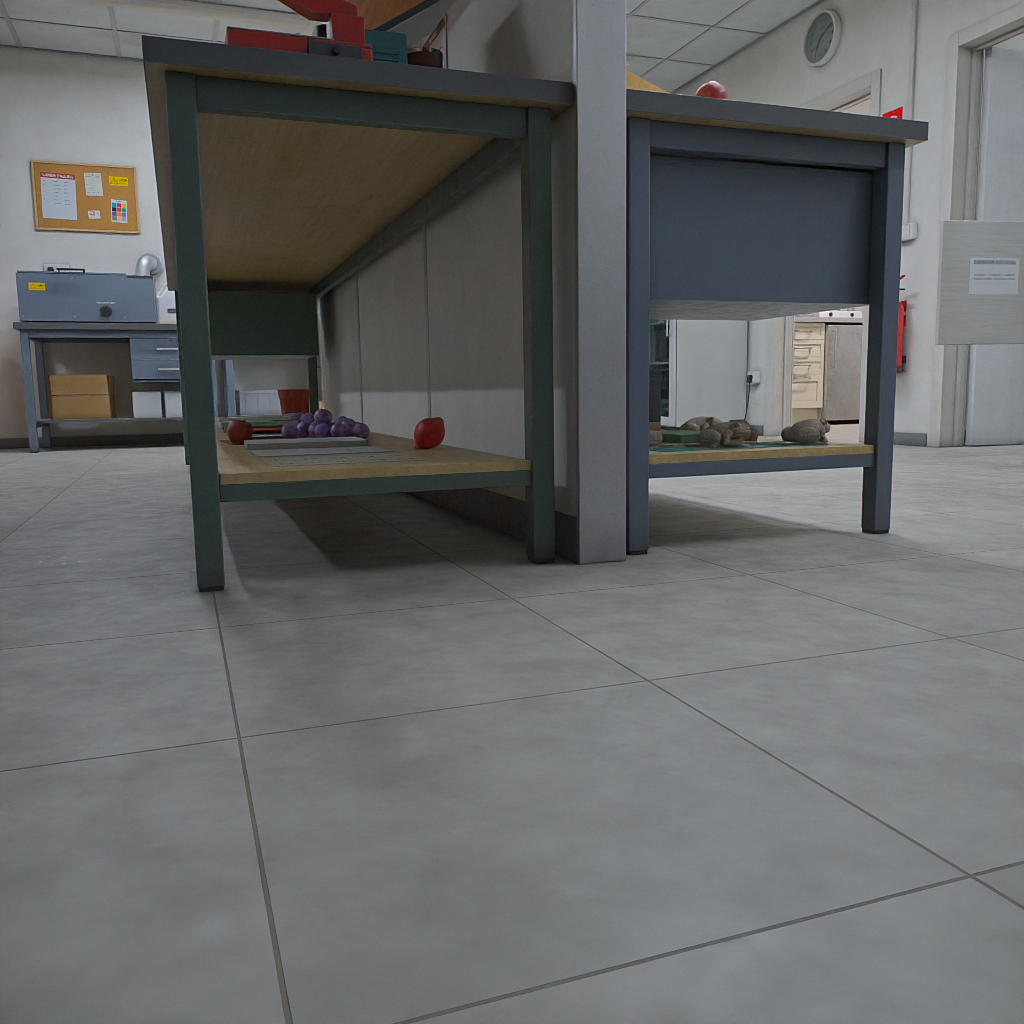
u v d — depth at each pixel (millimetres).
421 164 2023
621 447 1715
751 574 1601
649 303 1751
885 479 2001
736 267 1864
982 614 1297
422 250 2652
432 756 823
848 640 1176
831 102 5343
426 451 2023
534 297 1667
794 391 7610
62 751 849
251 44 1478
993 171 4580
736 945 537
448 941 545
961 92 4520
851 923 557
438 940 546
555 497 1813
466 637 1221
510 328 1997
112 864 642
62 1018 483
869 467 2011
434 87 1529
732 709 931
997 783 748
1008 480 3081
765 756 811
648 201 1723
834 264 1946
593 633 1230
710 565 1689
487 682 1030
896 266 1942
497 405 2110
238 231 2809
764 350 6116
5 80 5885
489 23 2005
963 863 624
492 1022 475
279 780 777
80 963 530
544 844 660
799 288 1923
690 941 541
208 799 743
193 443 1493
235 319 3969
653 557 1779
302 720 920
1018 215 4663
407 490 1636
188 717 934
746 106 1738
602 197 1641
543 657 1123
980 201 4605
